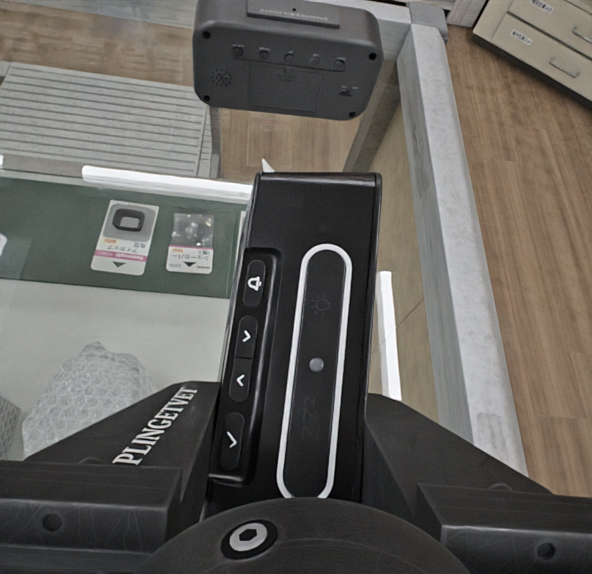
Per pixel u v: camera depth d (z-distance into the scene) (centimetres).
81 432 11.2
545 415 128.5
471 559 7.5
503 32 187.7
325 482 12.9
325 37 32.1
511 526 7.5
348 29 32.8
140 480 8.0
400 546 5.5
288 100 36.7
